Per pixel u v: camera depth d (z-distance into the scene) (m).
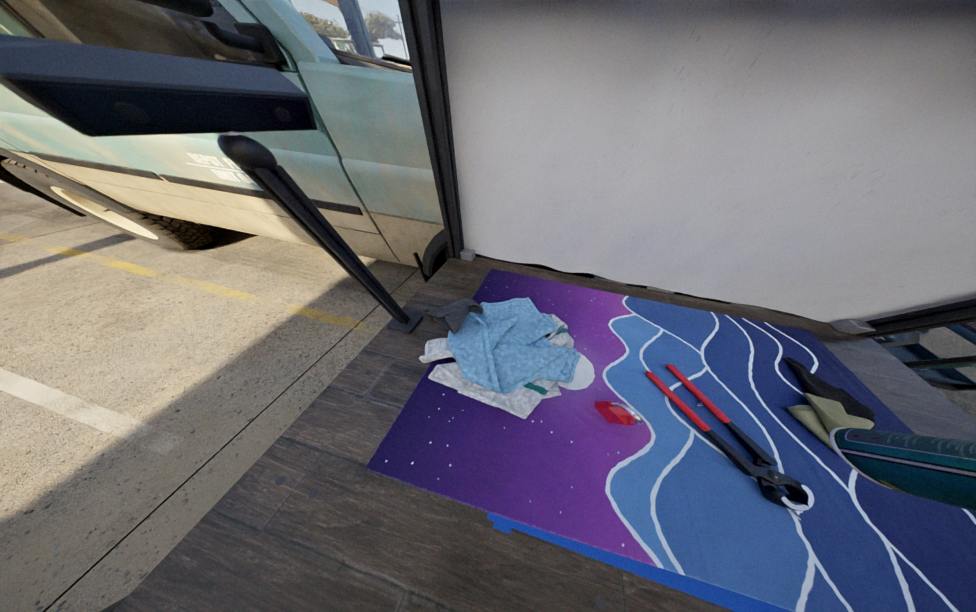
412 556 0.218
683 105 0.271
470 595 0.203
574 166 0.374
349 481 0.257
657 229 0.434
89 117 0.092
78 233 1.731
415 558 0.217
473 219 0.542
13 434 0.772
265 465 0.262
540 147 0.354
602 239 0.493
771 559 0.232
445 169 0.388
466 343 0.364
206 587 0.197
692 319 0.505
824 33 0.209
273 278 1.484
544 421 0.319
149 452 0.760
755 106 0.262
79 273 1.396
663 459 0.293
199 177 0.757
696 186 0.350
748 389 0.380
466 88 0.316
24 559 0.579
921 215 0.308
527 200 0.447
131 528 0.631
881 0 0.188
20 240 1.612
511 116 0.329
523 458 0.284
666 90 0.266
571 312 0.495
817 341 0.478
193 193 0.861
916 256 0.361
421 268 0.928
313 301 1.349
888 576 0.228
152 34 0.739
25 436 0.770
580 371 0.385
